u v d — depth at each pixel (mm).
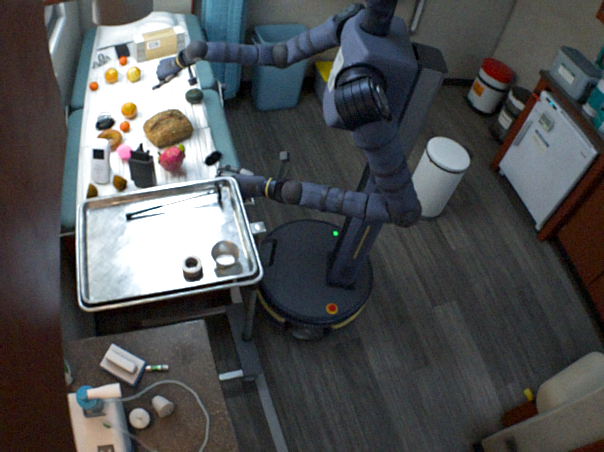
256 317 1976
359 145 948
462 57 3260
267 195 1213
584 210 2201
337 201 1139
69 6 1648
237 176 1208
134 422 789
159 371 908
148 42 1649
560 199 2278
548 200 2375
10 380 173
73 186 1267
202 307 1960
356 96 863
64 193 1246
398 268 2261
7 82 219
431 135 3000
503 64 3047
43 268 280
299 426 1700
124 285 970
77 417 712
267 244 1907
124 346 926
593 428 1020
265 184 1202
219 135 1496
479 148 3026
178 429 837
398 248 2339
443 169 2188
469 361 1988
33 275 253
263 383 1791
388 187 1018
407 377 1901
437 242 2409
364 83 861
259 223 1156
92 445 686
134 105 1452
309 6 2525
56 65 1462
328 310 1760
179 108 1552
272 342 1915
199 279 1015
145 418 800
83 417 715
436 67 984
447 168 2172
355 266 1706
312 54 1319
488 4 2809
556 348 2093
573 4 2261
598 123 1906
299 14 2559
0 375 162
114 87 1588
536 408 1562
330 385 1832
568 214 2336
